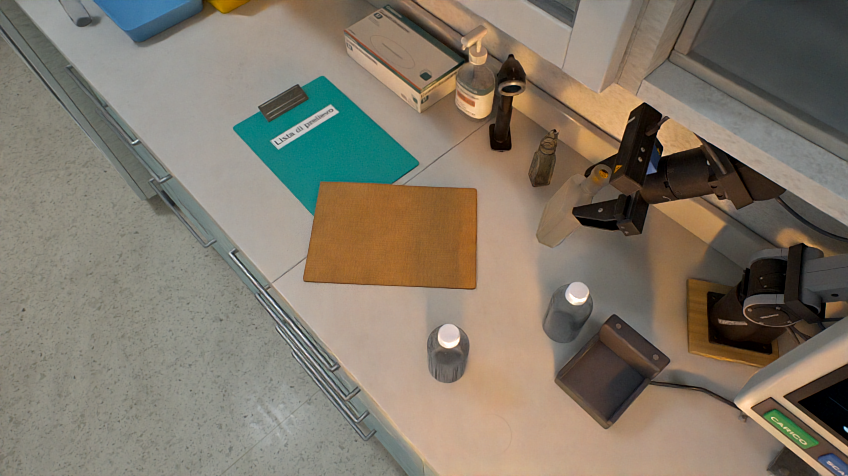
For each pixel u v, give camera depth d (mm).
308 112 1168
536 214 1032
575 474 805
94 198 2176
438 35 1216
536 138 1126
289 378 1800
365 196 1051
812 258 766
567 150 1108
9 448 1711
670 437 829
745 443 824
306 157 1107
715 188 643
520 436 832
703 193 670
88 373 1823
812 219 839
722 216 941
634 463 812
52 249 2062
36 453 1702
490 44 1139
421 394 866
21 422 1749
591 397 830
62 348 1868
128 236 2086
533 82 1110
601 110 1019
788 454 811
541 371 882
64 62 1553
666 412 847
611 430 835
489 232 1014
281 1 1357
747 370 879
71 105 1642
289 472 1657
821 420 577
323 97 1189
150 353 1853
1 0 1370
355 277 967
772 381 601
